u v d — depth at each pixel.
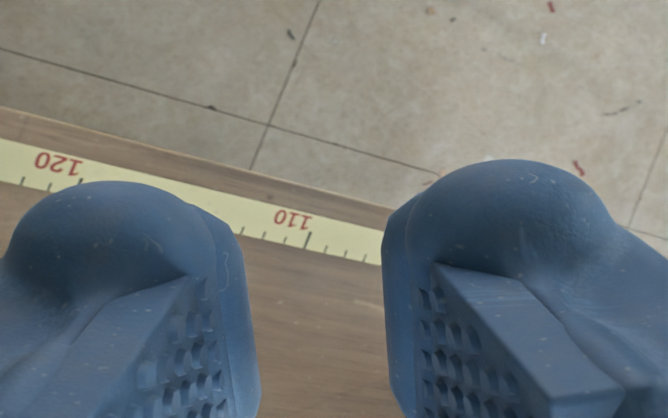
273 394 0.525
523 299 0.107
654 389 0.093
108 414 0.096
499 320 0.104
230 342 0.123
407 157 1.565
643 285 0.112
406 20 1.524
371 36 1.501
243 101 1.425
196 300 0.117
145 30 1.344
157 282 0.113
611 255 0.115
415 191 1.583
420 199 0.118
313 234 0.520
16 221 0.450
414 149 1.569
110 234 0.112
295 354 0.527
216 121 1.411
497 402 0.104
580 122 1.712
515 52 1.626
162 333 0.107
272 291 0.515
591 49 1.697
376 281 0.543
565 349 0.099
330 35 1.470
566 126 1.700
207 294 0.117
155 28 1.349
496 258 0.112
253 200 0.501
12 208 0.448
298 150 1.477
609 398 0.093
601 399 0.093
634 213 1.804
